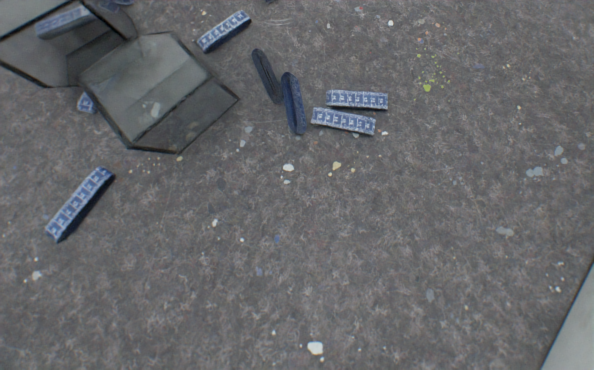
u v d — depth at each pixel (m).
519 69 0.393
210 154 0.352
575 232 0.320
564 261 0.309
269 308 0.295
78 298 0.298
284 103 0.375
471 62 0.397
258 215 0.327
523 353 0.281
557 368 0.263
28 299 0.298
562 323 0.290
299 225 0.323
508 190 0.336
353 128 0.345
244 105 0.375
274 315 0.293
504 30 0.415
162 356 0.281
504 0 0.434
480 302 0.296
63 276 0.305
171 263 0.310
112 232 0.321
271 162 0.348
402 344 0.284
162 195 0.335
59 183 0.340
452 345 0.283
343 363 0.279
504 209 0.328
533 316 0.292
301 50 0.404
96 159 0.350
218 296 0.299
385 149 0.353
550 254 0.312
